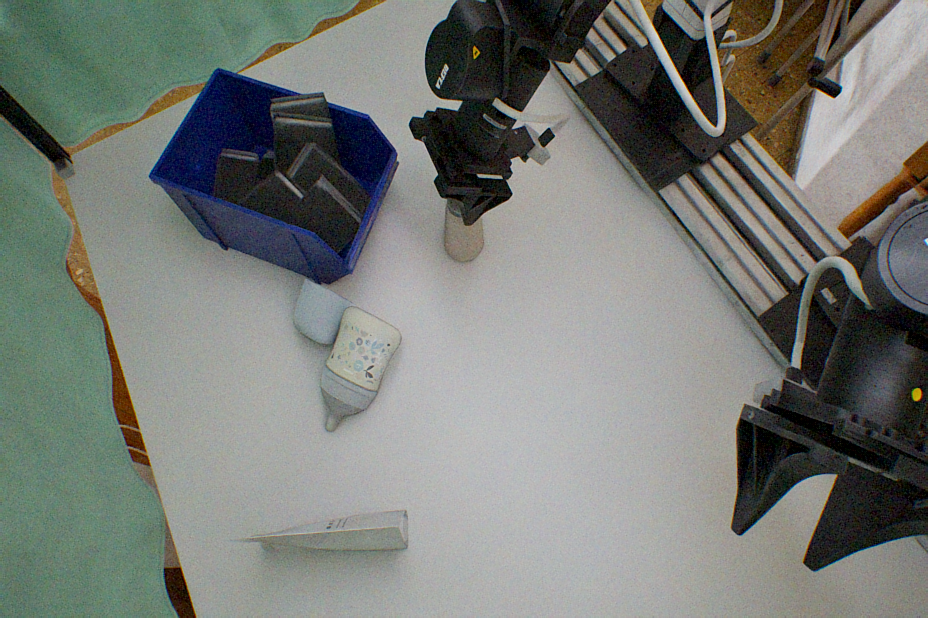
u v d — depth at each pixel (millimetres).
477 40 420
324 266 655
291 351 678
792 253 675
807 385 635
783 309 640
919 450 306
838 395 336
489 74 444
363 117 645
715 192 717
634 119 749
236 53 834
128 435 804
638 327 683
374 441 635
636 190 760
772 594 569
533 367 666
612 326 684
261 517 605
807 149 1737
